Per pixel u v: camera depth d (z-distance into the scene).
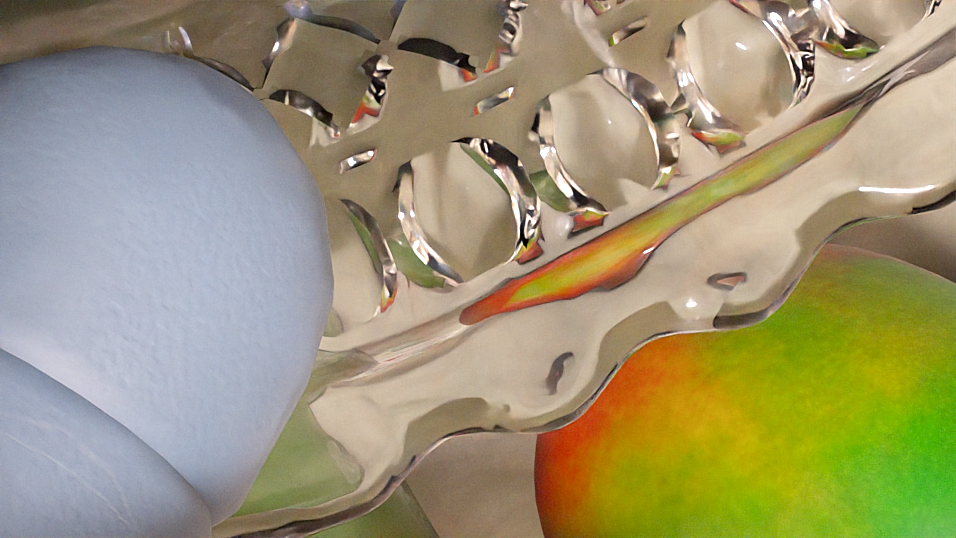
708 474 0.335
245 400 0.079
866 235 0.411
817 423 0.331
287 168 0.081
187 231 0.077
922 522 0.323
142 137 0.078
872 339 0.338
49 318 0.075
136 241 0.076
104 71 0.080
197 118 0.079
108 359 0.075
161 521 0.076
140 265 0.076
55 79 0.079
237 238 0.078
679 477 0.337
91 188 0.076
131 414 0.076
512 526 0.431
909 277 0.352
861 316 0.342
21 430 0.074
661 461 0.339
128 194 0.076
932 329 0.340
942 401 0.330
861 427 0.329
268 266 0.079
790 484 0.330
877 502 0.325
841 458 0.328
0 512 0.073
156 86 0.079
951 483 0.324
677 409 0.340
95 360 0.075
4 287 0.075
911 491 0.324
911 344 0.337
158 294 0.076
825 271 0.352
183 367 0.076
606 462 0.345
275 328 0.079
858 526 0.325
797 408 0.333
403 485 0.352
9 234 0.076
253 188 0.079
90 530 0.074
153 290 0.076
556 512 0.354
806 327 0.341
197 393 0.077
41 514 0.074
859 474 0.327
